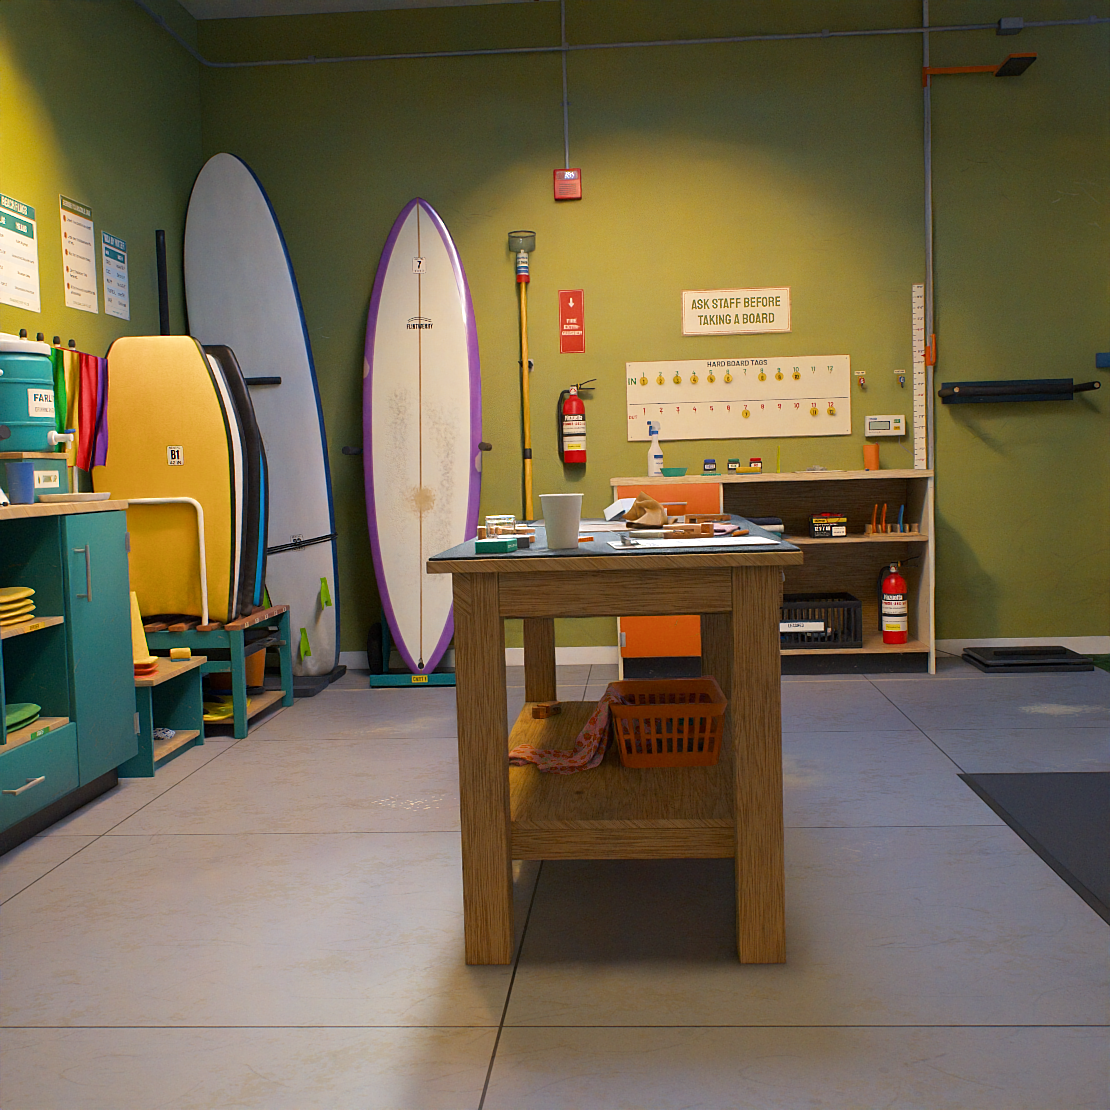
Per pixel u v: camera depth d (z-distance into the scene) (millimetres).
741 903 2520
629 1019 2291
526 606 2509
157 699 4728
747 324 6229
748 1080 2053
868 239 6176
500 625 2531
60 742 3614
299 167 6326
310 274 6356
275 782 4129
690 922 2764
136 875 3205
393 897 2983
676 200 6221
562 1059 2144
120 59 5363
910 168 6143
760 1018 2279
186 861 3310
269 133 6325
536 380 6319
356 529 6422
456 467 5950
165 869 3247
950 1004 2314
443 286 5987
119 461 4805
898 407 6217
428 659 5898
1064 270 6128
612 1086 2046
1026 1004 2304
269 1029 2294
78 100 4947
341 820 3655
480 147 6265
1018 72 5963
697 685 3356
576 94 6220
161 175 5794
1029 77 6082
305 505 6001
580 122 6227
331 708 5393
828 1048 2156
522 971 2523
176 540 4843
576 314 6282
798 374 6208
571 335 6290
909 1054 2125
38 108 4612
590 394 6306
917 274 6172
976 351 6177
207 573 4858
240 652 4808
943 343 6184
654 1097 2007
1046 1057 2101
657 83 6192
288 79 6303
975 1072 2057
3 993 2491
